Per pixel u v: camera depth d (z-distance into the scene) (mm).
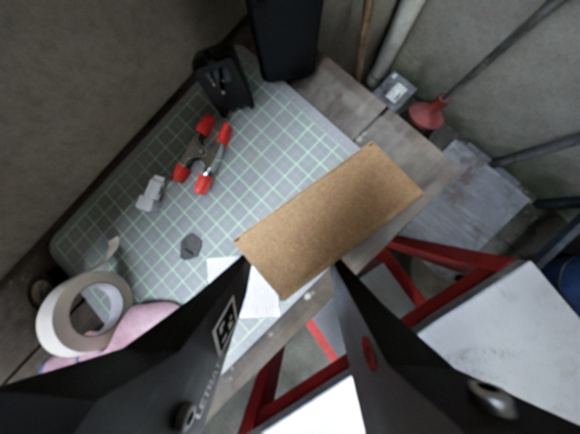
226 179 315
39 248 350
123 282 313
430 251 396
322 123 303
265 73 290
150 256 322
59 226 348
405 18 683
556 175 792
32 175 278
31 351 341
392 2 681
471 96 803
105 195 338
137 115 324
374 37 780
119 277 310
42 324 224
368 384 64
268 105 314
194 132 326
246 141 315
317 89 311
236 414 1018
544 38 550
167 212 323
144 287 320
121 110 301
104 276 290
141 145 336
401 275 765
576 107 605
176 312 68
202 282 310
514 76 658
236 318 91
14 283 352
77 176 324
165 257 319
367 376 64
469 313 239
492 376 233
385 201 78
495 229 865
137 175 333
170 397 53
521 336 232
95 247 334
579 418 221
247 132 316
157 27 261
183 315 66
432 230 893
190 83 336
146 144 335
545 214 915
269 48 249
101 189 339
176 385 55
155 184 308
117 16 227
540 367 228
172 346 56
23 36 191
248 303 299
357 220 77
